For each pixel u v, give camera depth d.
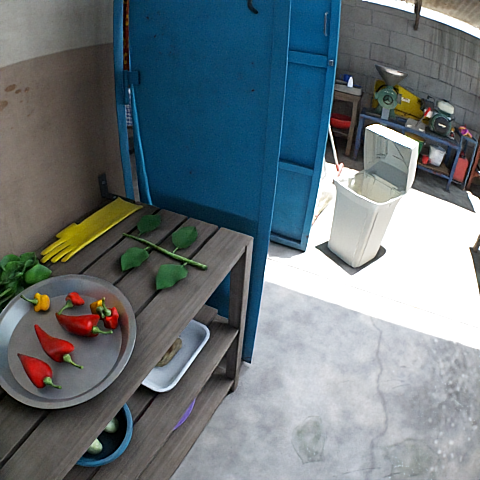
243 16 0.575
